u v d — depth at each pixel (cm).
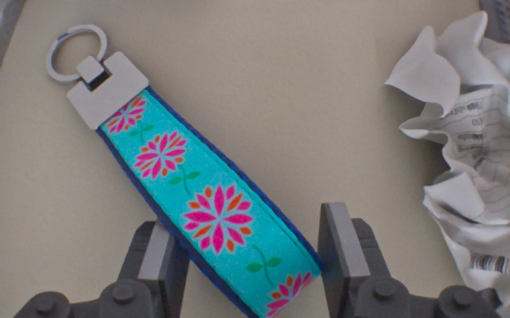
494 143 14.7
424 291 14.0
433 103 14.6
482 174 14.5
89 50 16.7
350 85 16.2
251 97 16.0
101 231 14.5
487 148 14.9
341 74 16.3
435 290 14.0
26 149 15.4
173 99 16.0
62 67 16.4
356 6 17.3
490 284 13.5
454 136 15.3
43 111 15.9
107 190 15.0
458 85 14.0
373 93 16.1
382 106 16.0
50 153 15.4
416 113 15.9
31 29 17.1
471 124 14.6
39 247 14.3
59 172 15.1
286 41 16.7
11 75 16.4
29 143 15.5
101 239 14.5
